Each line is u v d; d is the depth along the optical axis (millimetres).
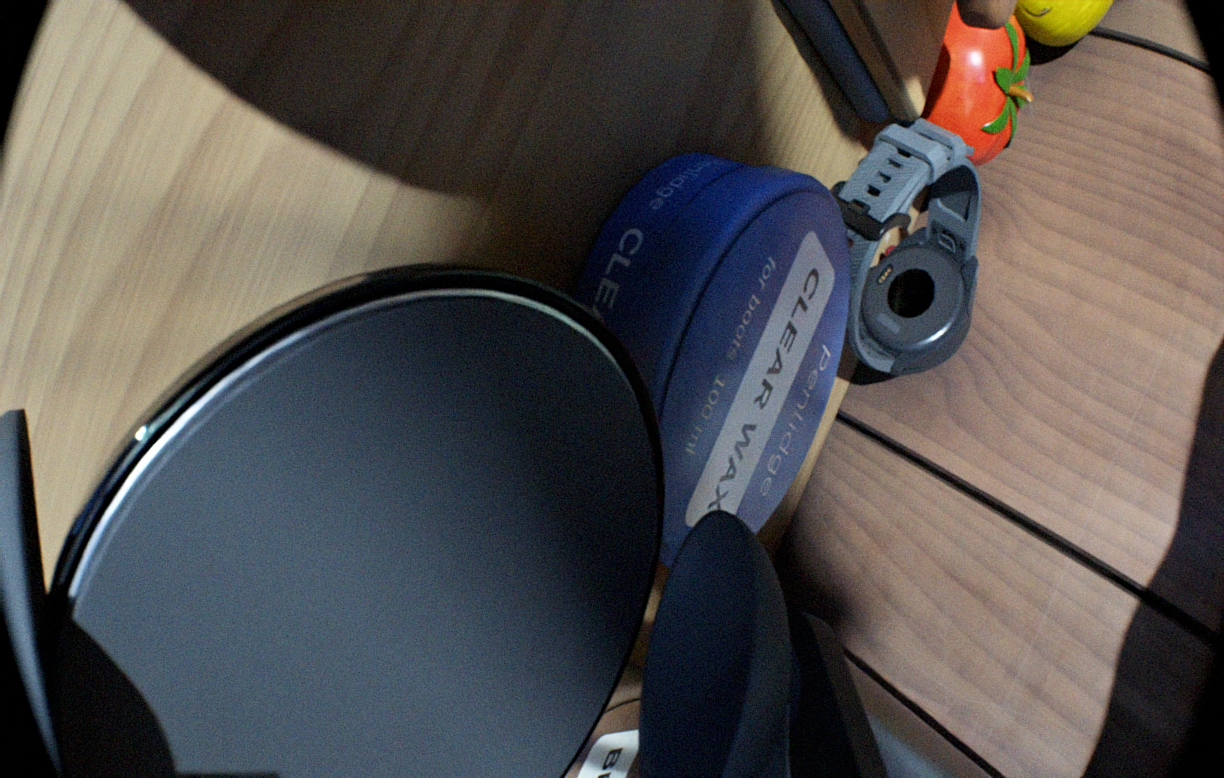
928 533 254
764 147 180
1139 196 230
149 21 71
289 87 87
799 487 286
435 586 64
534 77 118
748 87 166
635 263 130
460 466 62
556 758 94
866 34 159
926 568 251
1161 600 193
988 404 252
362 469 54
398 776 69
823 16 160
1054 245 249
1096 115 249
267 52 84
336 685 59
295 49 86
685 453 133
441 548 63
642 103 140
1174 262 215
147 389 85
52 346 73
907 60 176
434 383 56
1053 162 257
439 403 57
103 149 72
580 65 124
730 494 155
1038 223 256
